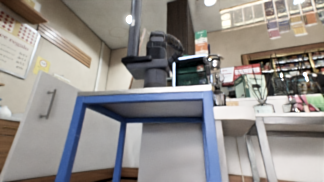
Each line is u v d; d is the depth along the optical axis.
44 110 0.966
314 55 3.151
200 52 1.905
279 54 3.249
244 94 1.565
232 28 3.729
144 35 2.131
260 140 0.910
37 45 2.759
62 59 3.134
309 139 1.311
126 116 0.870
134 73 0.778
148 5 3.252
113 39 4.193
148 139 0.934
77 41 3.507
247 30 3.612
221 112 0.850
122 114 0.830
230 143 1.434
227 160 1.401
